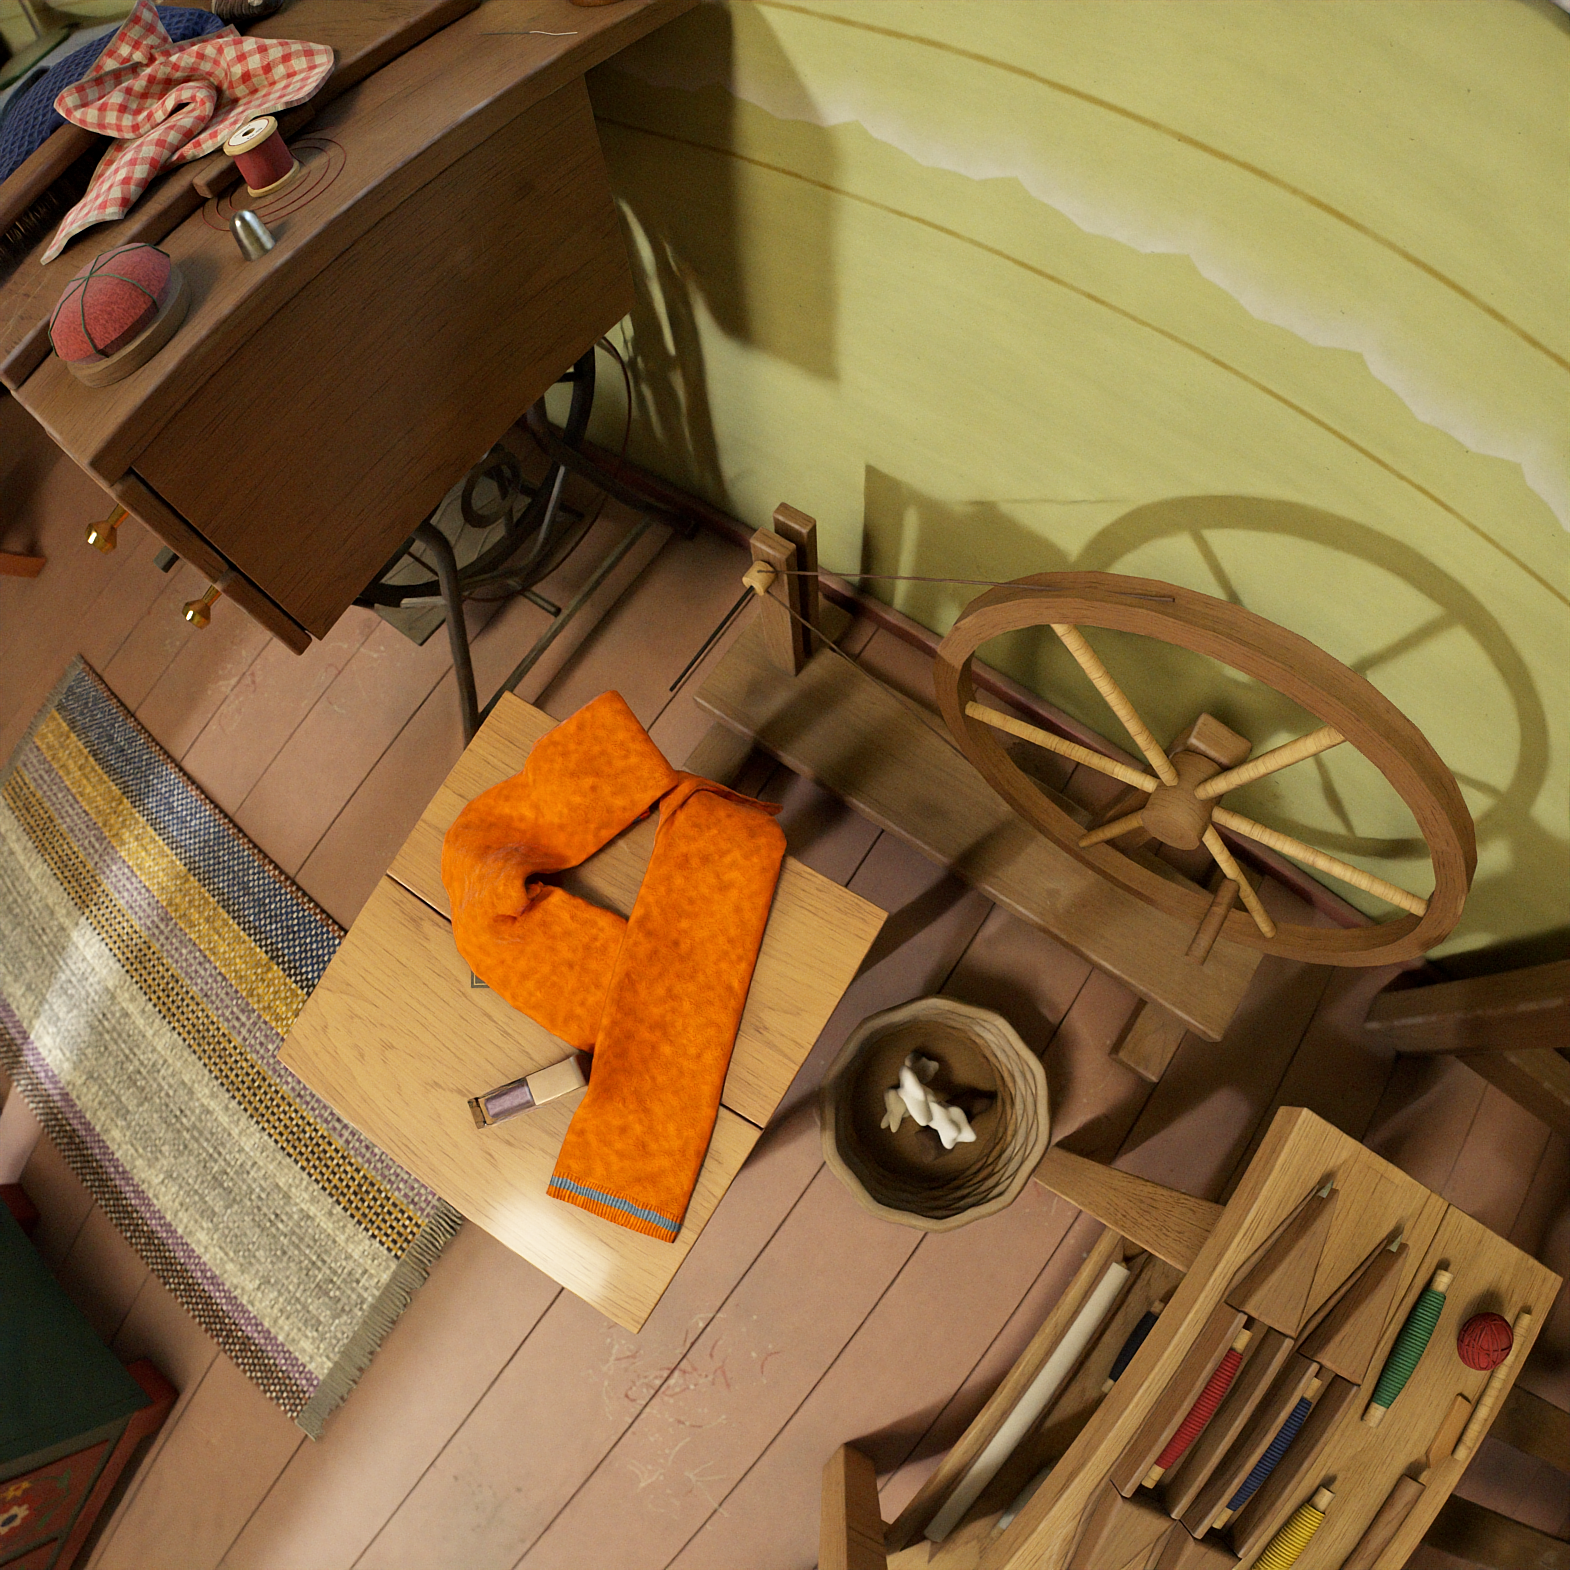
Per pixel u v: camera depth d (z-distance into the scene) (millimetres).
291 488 406
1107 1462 361
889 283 595
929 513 836
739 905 520
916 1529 621
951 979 952
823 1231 873
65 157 309
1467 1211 825
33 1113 909
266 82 340
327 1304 843
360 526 469
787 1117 912
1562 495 371
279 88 341
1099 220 442
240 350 328
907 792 940
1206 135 351
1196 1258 419
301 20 386
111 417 291
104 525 357
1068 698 975
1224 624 433
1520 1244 802
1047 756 1026
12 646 1157
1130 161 393
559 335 520
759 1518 769
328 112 360
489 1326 844
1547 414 341
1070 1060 918
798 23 420
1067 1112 901
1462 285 323
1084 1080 911
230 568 405
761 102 495
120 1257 856
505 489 821
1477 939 786
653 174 616
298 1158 898
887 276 589
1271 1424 338
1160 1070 872
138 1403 725
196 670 1113
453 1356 832
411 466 478
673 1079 494
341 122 354
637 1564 750
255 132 306
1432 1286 367
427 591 802
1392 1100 878
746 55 462
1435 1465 334
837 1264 861
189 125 318
